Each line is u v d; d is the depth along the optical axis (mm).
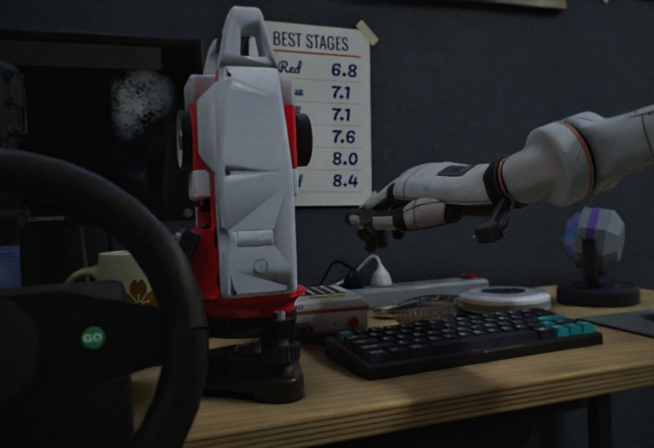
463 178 751
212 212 551
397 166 1111
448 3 1142
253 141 527
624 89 1289
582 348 708
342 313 814
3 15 891
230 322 564
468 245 1164
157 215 840
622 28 1284
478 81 1167
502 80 1185
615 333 778
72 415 440
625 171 606
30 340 371
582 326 729
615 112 1281
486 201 733
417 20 1121
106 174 816
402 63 1111
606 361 649
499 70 1182
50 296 391
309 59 1046
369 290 1015
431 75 1132
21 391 366
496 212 675
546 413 1111
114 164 820
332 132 1062
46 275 840
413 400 549
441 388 577
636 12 1297
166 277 400
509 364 652
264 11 1023
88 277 879
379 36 1095
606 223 973
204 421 512
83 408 442
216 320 570
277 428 505
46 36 790
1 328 368
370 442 992
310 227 1056
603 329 804
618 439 1296
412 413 548
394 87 1107
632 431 1309
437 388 578
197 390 391
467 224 1163
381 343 661
